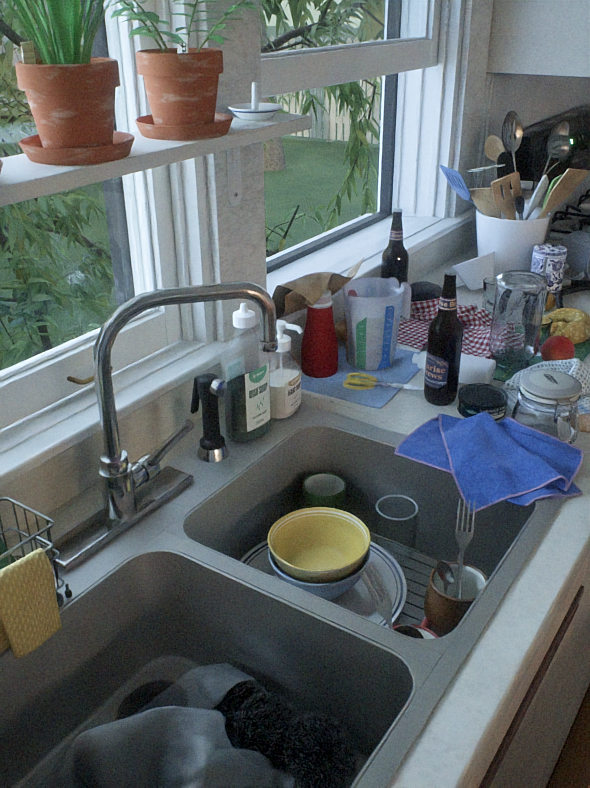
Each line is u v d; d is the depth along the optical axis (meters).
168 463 1.210
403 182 2.088
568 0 1.846
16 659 0.881
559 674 1.293
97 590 0.969
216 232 1.262
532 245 1.886
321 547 1.199
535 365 1.428
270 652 0.989
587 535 1.049
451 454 1.210
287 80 1.421
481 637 0.885
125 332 1.233
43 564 0.841
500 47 1.972
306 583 1.085
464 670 0.843
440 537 1.271
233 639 1.023
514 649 0.869
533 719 1.169
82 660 0.978
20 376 1.085
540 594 0.948
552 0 1.865
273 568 1.125
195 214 1.240
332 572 1.076
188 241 1.271
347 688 0.931
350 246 1.870
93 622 0.978
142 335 1.268
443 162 2.004
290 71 1.422
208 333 1.337
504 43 1.963
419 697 0.807
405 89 1.985
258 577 0.974
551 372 1.242
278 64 1.388
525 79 2.312
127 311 0.946
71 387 1.166
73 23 0.861
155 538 1.045
